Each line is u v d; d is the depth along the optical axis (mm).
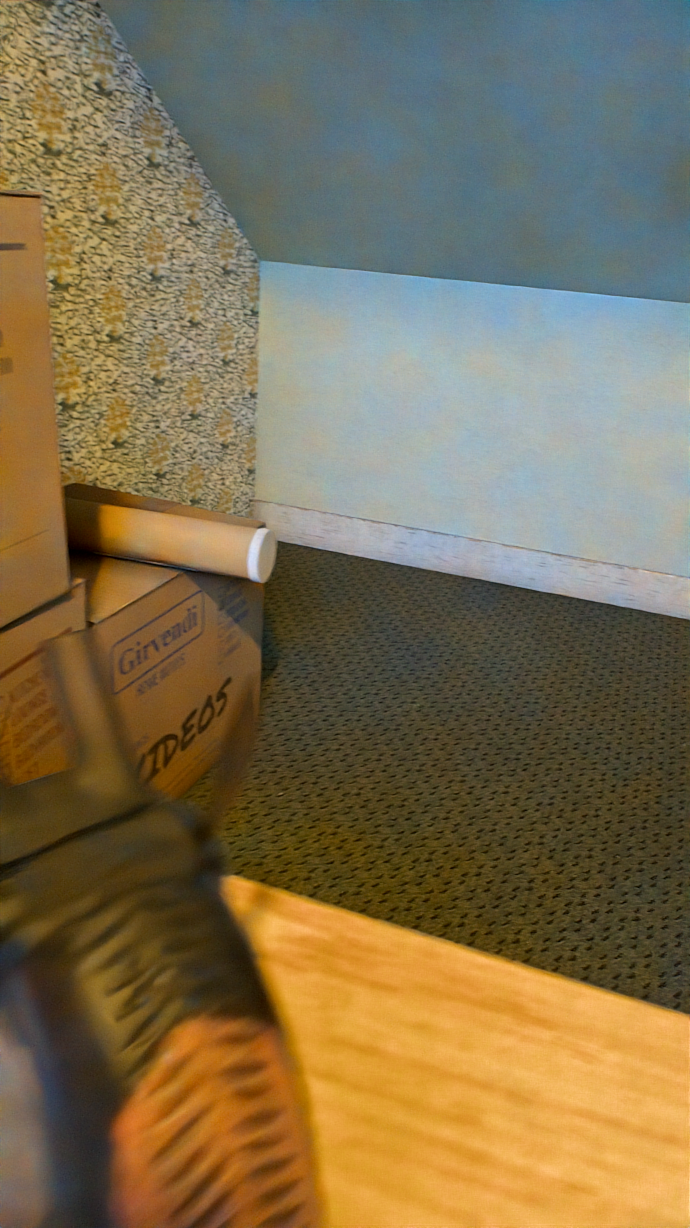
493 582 2053
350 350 1969
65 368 1399
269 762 1333
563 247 1632
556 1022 204
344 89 1359
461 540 2037
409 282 1872
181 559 1080
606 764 1394
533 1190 168
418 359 1927
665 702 1590
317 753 1364
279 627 1757
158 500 1348
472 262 1757
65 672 137
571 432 1879
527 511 1975
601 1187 170
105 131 1376
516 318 1829
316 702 1503
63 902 115
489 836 1211
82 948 110
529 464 1934
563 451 1899
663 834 1243
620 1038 201
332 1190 166
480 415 1929
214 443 1928
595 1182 170
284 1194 113
